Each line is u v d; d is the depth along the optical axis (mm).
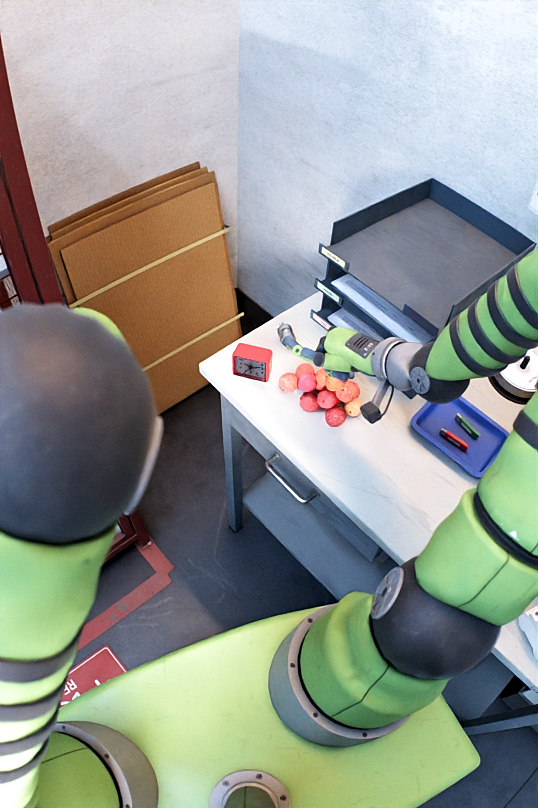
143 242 1414
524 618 715
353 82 1068
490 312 512
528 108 800
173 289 1569
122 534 1434
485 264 947
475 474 859
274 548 1571
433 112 969
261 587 1501
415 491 863
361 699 461
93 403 183
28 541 190
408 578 441
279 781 507
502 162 921
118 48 1027
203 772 514
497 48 761
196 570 1521
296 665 545
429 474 882
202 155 1460
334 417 902
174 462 1719
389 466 888
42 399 172
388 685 453
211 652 600
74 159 1180
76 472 179
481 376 576
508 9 685
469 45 800
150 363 1662
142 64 1105
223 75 1290
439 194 1037
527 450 364
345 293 979
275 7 1064
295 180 1430
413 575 441
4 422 166
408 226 997
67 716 538
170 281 1547
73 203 1273
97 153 1216
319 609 603
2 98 488
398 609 428
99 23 941
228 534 1590
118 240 1360
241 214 1724
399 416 946
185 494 1657
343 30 984
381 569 1369
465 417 946
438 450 909
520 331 496
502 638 722
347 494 856
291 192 1474
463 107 907
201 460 1728
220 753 529
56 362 179
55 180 1185
